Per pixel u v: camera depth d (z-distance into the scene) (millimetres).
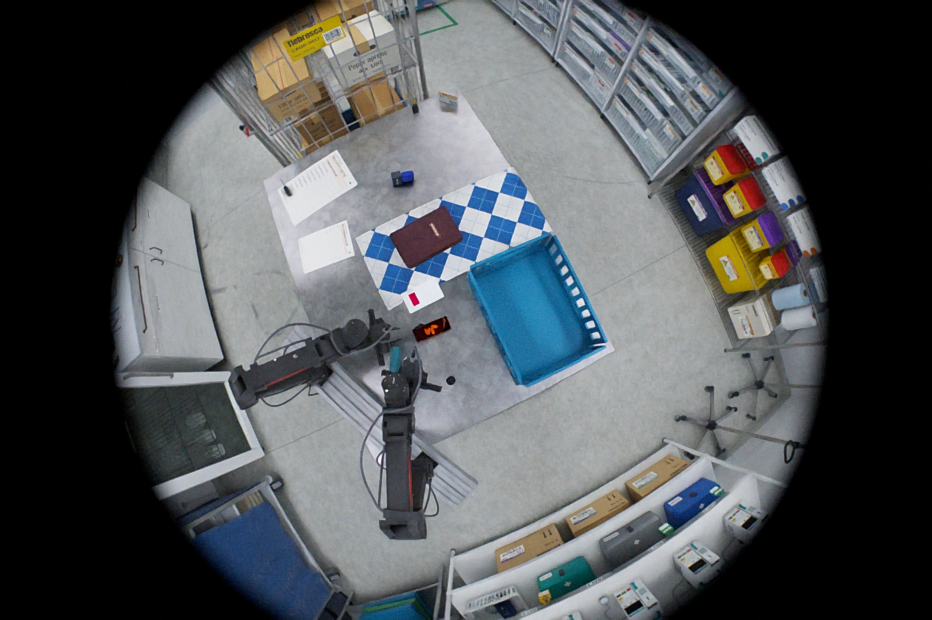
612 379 2090
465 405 1146
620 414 2066
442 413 1144
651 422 2058
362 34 1049
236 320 2135
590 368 2099
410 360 854
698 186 1779
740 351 2103
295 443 2048
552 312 1166
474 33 2403
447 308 1180
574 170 2240
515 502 2011
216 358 1931
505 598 1347
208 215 2226
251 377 720
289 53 874
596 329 1035
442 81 2331
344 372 1119
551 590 1338
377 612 1581
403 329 1173
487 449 2049
